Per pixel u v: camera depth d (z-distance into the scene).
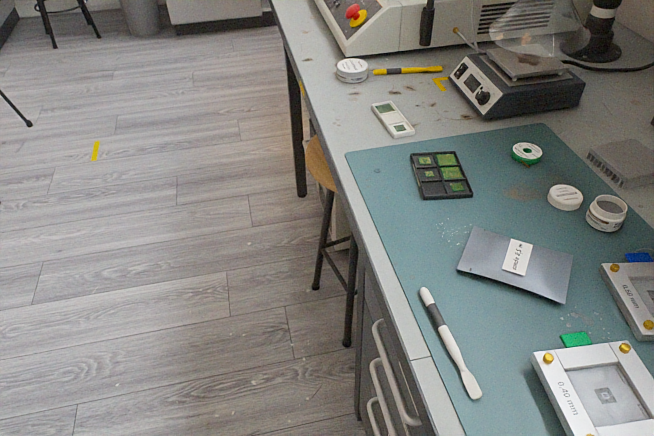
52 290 1.601
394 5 0.935
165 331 1.477
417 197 0.681
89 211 1.883
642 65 0.960
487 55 0.883
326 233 1.386
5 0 3.149
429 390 0.475
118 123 2.344
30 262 1.694
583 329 0.519
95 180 2.024
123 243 1.753
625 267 0.565
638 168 0.690
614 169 0.693
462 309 0.541
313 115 0.861
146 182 2.007
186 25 3.059
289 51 1.055
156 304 1.551
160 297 1.571
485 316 0.534
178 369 1.383
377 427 0.784
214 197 1.929
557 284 0.551
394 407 0.775
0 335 1.478
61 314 1.530
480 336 0.516
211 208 1.882
